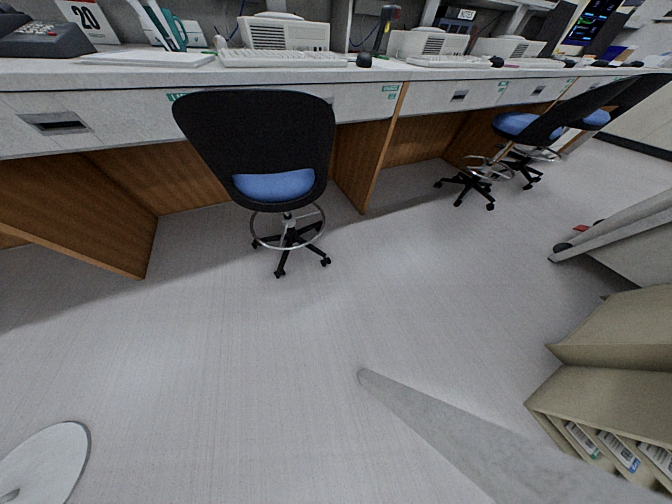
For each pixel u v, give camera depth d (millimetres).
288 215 809
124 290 849
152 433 563
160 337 732
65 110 384
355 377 679
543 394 646
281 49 599
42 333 721
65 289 838
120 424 572
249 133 317
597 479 110
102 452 534
